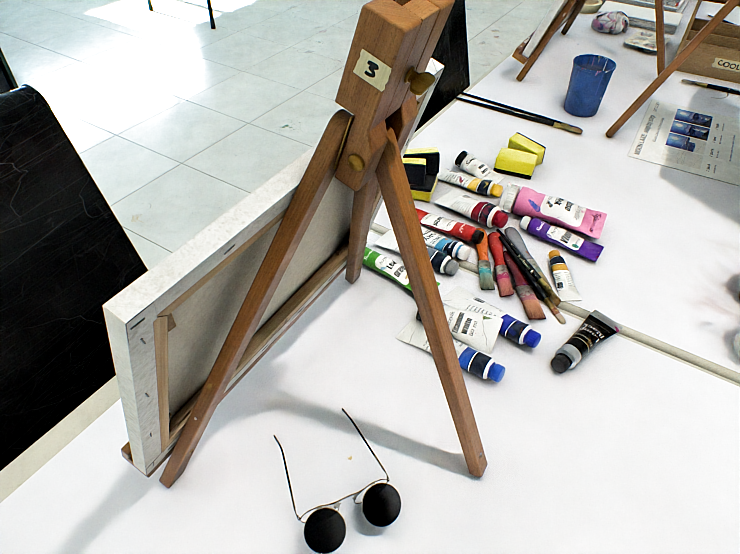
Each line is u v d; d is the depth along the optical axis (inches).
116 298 11.82
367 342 29.03
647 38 60.08
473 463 22.93
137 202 86.23
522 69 52.17
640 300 31.74
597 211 36.37
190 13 148.47
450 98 71.04
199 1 155.64
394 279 31.84
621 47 59.50
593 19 62.66
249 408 25.98
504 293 31.37
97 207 35.72
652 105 49.53
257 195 14.69
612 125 44.68
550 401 26.52
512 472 23.86
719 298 31.95
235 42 134.14
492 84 52.34
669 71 39.81
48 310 34.05
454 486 23.38
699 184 40.51
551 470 23.94
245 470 23.74
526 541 21.78
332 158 14.69
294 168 15.69
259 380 27.08
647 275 33.29
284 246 16.28
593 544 21.72
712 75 53.94
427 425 25.47
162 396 16.76
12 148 30.35
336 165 15.11
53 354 34.92
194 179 91.07
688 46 38.24
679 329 30.17
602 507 22.74
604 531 22.06
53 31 137.59
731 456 24.57
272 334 24.74
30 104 30.80
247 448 24.49
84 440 24.69
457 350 27.88
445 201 37.71
